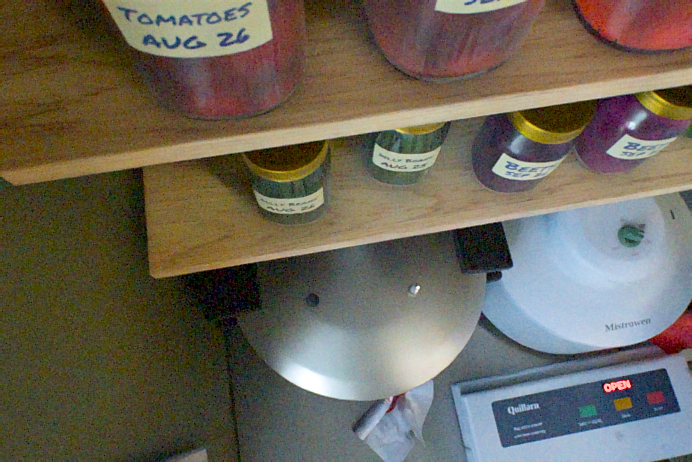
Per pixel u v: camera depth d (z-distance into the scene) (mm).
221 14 202
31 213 342
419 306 641
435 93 292
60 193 387
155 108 285
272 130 283
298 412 898
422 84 294
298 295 641
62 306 362
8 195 318
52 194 375
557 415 822
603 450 809
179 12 198
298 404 902
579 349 818
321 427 891
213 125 283
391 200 529
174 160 293
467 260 664
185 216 519
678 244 785
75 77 290
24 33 298
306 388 633
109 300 445
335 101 289
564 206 534
